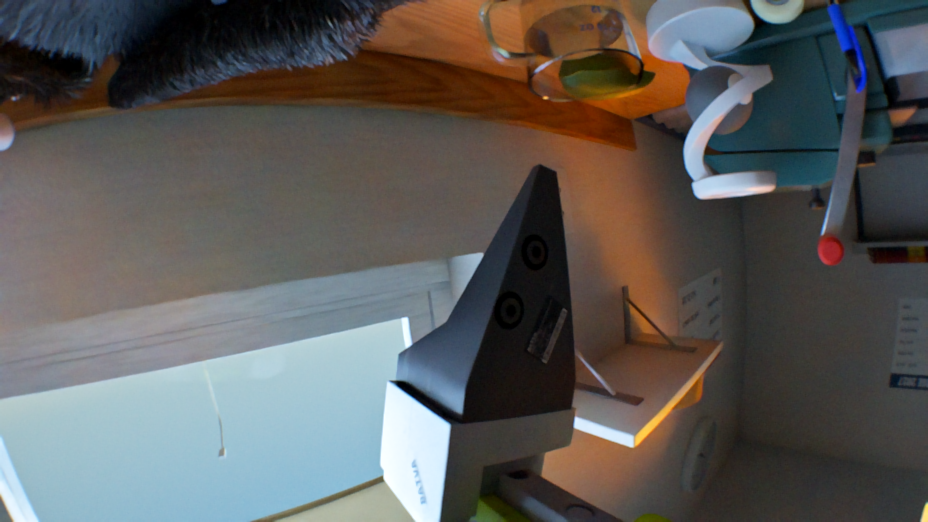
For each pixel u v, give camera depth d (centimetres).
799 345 129.7
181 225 26.5
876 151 23.2
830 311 115.4
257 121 30.3
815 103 25.1
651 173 78.6
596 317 62.6
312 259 34.2
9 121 9.4
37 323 17.6
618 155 68.9
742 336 147.8
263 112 30.6
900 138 54.9
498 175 48.7
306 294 42.0
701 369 50.4
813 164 27.0
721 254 117.9
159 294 25.2
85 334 25.7
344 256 36.2
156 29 8.4
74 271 20.1
